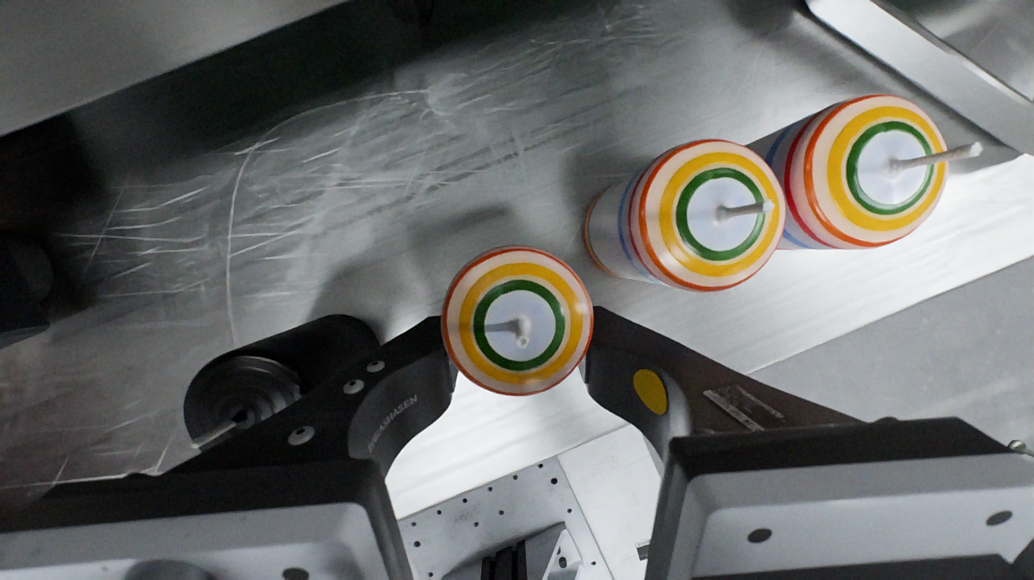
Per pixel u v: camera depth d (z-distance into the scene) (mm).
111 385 136
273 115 131
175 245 133
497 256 82
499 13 131
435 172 135
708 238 81
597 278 141
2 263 116
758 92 138
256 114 131
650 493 438
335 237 135
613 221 100
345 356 113
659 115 137
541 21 132
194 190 132
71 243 131
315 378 95
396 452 84
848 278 146
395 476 144
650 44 135
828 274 146
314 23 129
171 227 132
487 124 135
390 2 111
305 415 67
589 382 98
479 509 419
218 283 135
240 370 88
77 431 137
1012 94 121
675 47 135
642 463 435
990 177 145
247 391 88
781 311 146
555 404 145
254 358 89
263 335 137
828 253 145
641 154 138
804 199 85
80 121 128
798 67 138
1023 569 1017
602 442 430
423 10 126
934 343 949
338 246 136
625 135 137
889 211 83
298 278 136
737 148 82
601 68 135
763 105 139
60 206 130
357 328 131
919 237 146
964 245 147
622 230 93
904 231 86
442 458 145
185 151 130
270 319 137
